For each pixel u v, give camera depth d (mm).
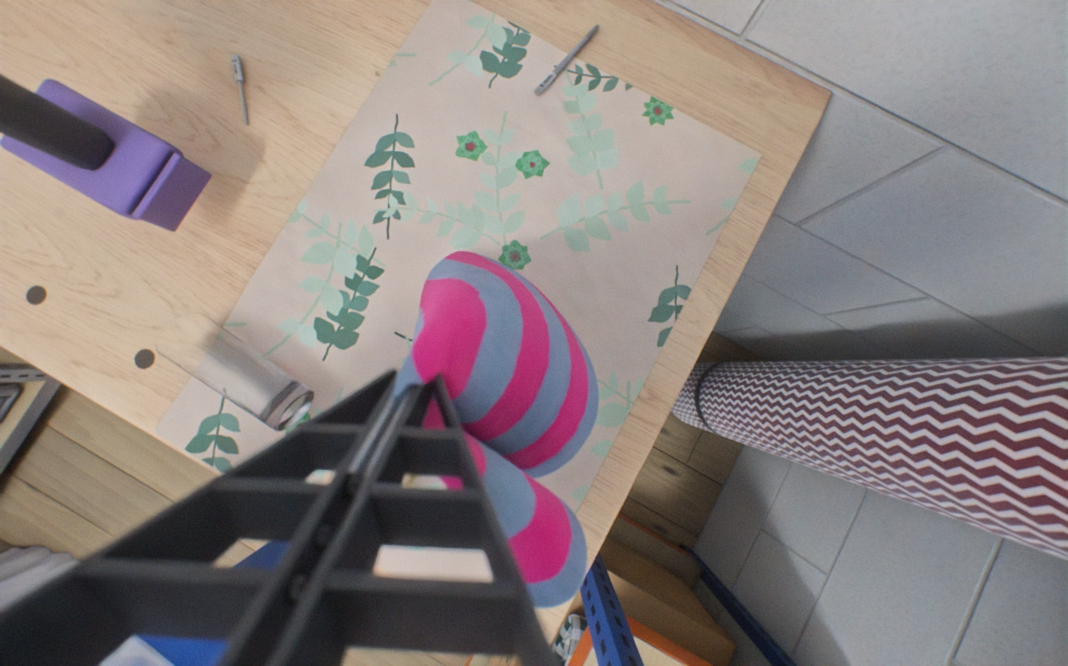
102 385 364
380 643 59
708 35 400
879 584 685
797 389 664
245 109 387
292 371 364
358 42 398
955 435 409
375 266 373
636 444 361
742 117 392
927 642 586
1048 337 555
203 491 64
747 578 958
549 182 382
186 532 64
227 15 400
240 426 360
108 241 377
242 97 387
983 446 383
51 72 393
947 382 443
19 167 383
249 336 367
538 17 401
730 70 396
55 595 51
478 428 147
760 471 1109
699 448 1241
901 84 362
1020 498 358
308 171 384
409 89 391
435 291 209
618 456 360
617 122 389
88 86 392
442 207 379
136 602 55
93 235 377
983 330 611
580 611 840
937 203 453
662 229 379
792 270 728
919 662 583
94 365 365
